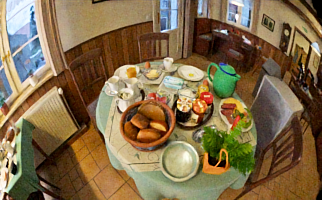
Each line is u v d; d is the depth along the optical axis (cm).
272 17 174.2
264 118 83.2
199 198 39.8
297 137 30.0
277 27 176.8
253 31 254.3
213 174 40.8
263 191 74.3
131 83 72.8
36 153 84.2
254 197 74.3
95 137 141.7
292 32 131.3
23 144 46.6
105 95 77.1
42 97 87.0
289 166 26.4
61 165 107.6
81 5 85.2
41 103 81.9
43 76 89.9
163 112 54.8
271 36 212.6
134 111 58.1
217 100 71.1
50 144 102.1
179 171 42.5
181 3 208.3
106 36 130.4
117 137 54.9
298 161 20.1
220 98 72.4
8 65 44.2
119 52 157.5
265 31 222.9
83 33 105.0
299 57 252.5
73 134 133.8
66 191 86.5
